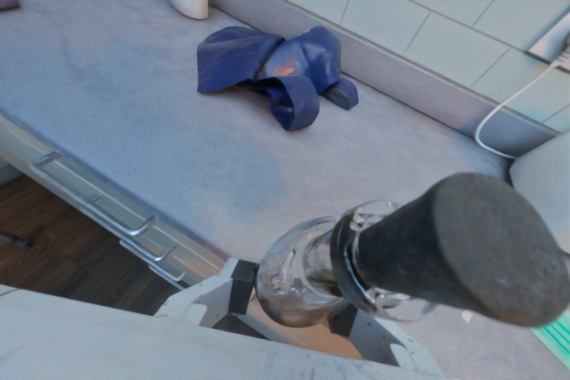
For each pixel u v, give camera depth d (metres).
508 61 0.355
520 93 0.374
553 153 0.320
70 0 0.360
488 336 0.197
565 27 0.301
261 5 0.458
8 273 0.807
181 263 0.470
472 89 0.401
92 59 0.285
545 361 0.196
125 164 0.206
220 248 0.184
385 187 0.283
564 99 0.355
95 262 0.896
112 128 0.227
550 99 0.362
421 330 0.184
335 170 0.278
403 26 0.387
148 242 0.494
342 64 0.462
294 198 0.234
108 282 0.867
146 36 0.354
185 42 0.376
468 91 0.397
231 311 0.088
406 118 0.421
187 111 0.272
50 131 0.206
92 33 0.320
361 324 0.082
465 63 0.381
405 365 0.060
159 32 0.373
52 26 0.305
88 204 0.242
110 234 0.973
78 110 0.229
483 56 0.365
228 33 0.400
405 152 0.347
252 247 0.190
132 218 0.362
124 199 0.283
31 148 0.360
